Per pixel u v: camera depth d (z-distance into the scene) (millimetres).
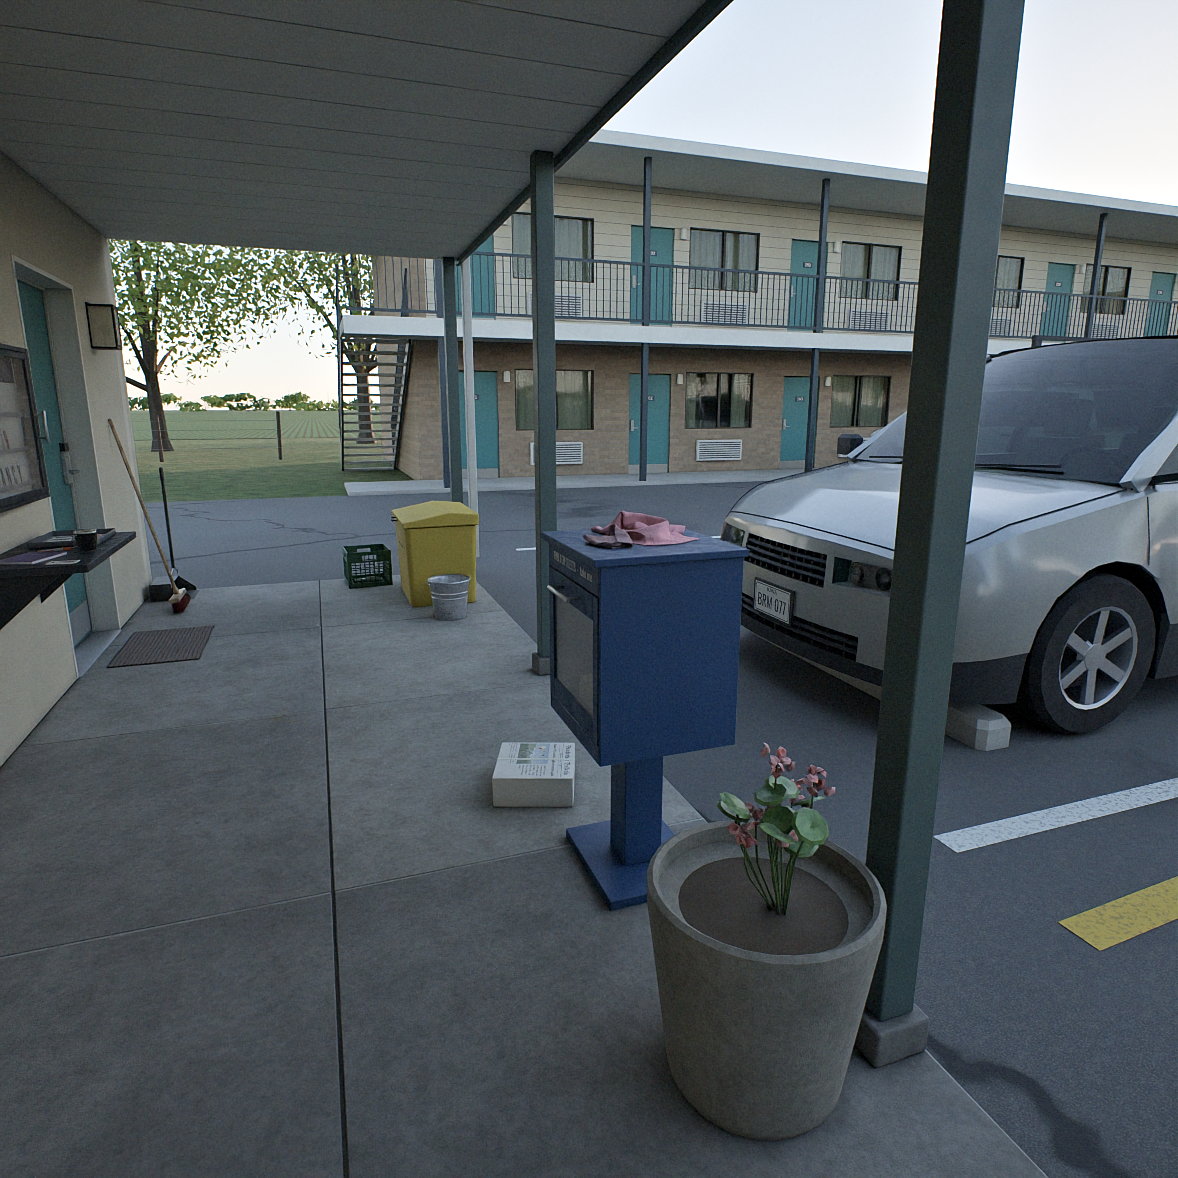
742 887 1556
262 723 3328
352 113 2981
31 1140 1424
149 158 3509
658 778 2213
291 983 1820
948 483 1348
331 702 3567
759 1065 1352
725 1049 1367
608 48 2444
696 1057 1423
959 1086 1542
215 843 2407
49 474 4141
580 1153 1403
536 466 3757
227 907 2097
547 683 3816
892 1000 1587
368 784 2788
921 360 1347
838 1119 1470
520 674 3945
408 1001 1765
